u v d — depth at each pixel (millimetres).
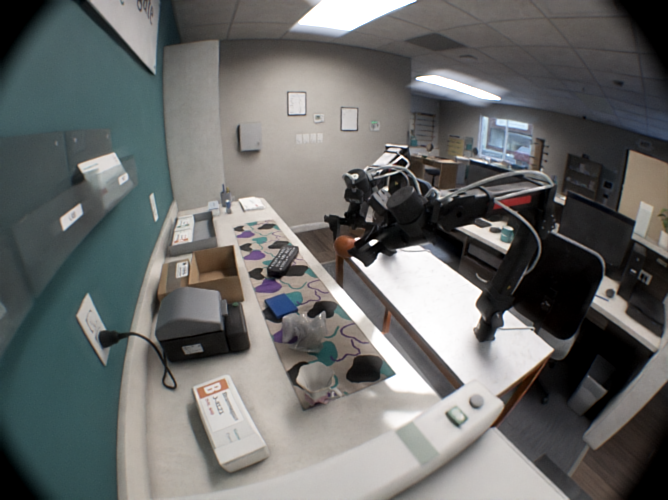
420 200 476
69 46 213
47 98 198
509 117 5617
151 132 998
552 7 781
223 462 314
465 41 1995
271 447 390
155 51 837
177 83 1258
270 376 538
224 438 357
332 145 3259
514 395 706
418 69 3742
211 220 1389
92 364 301
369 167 833
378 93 3178
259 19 1744
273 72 2564
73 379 232
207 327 532
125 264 581
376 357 589
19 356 136
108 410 295
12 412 97
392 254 1119
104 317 399
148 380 483
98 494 156
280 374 544
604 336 1246
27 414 116
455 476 189
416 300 845
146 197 885
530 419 1119
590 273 829
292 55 2547
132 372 420
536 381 1279
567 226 1340
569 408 1088
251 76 2489
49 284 232
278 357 588
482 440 221
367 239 748
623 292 900
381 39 2402
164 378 492
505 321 727
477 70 3053
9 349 123
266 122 2804
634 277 827
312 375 492
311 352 604
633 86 1139
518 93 3820
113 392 339
